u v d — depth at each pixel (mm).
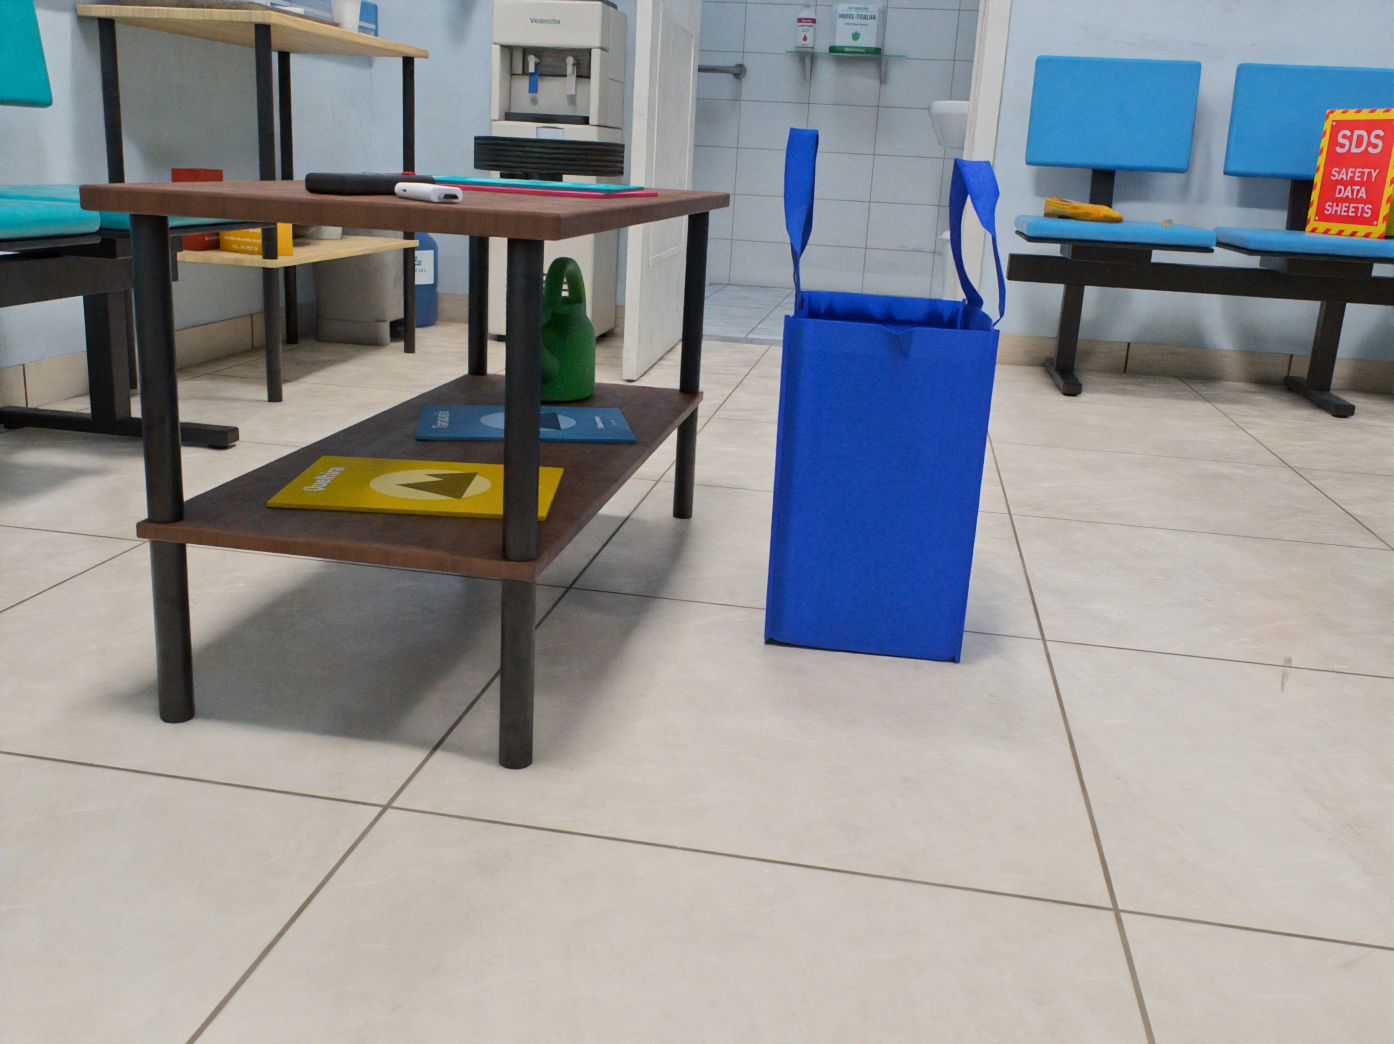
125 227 1919
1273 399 3432
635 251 3089
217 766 1143
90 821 1041
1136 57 3552
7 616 1464
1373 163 3180
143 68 2804
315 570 1674
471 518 1234
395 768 1156
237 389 2832
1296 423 3098
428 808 1090
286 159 3361
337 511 1234
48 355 2584
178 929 907
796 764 1205
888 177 5561
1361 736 1333
